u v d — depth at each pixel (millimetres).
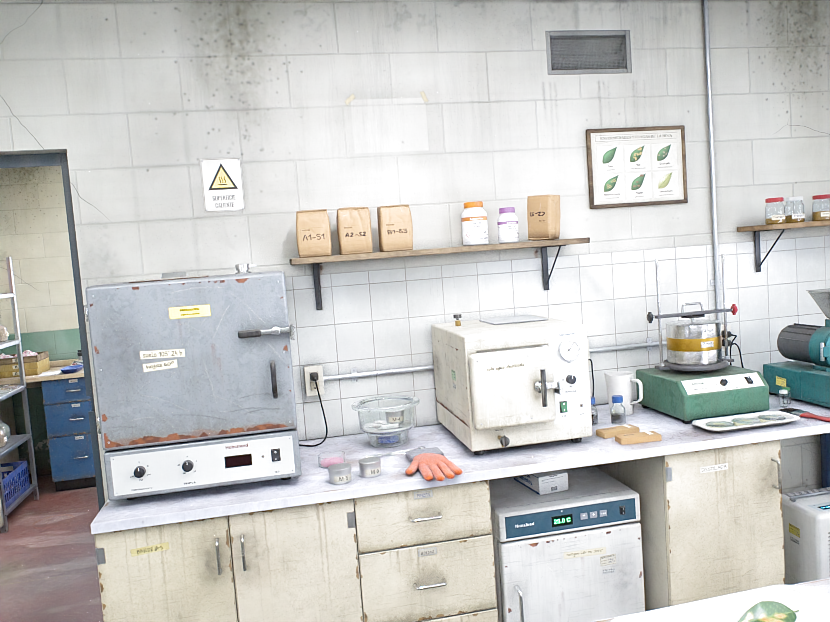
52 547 4346
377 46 2822
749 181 3184
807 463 3334
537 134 2975
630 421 2776
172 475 2195
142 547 2111
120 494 2168
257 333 2174
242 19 2715
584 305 3057
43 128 2602
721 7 3105
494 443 2434
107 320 2123
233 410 2212
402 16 2834
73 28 2601
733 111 3147
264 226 2778
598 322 3075
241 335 2165
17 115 2582
